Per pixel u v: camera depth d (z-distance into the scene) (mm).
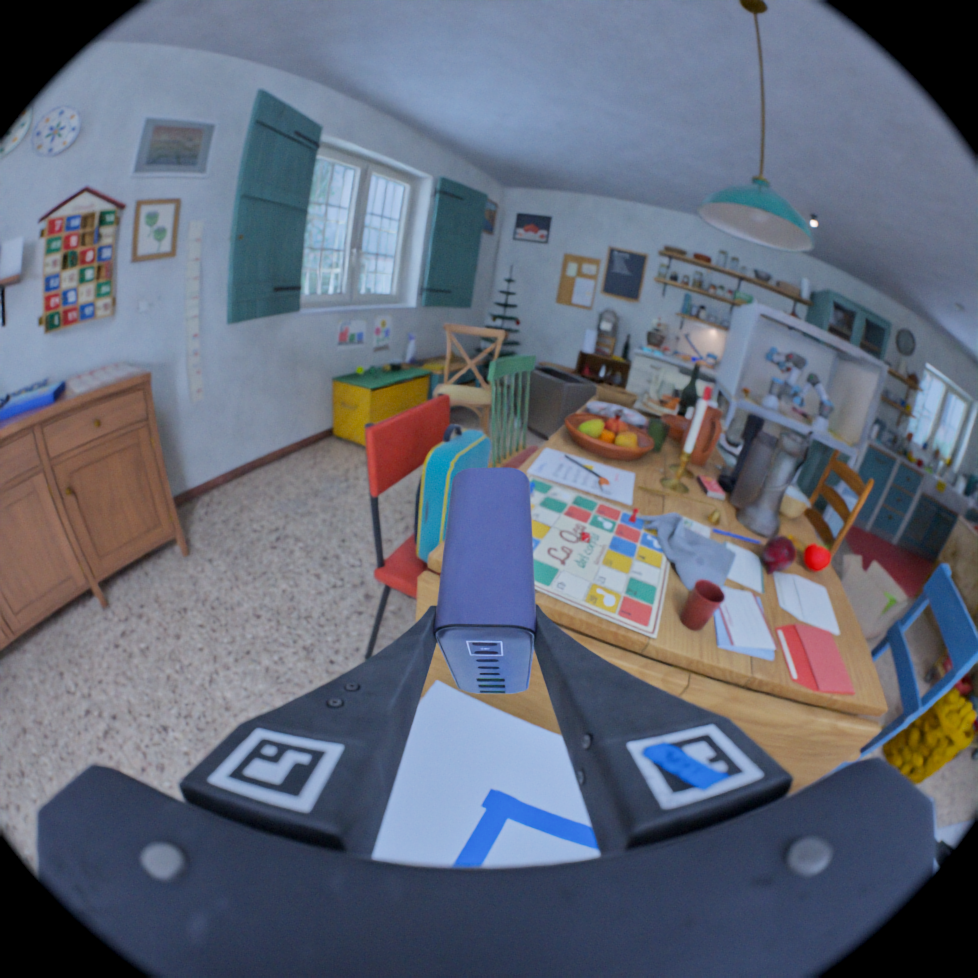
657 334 3360
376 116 1770
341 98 1463
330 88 1345
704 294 3184
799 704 410
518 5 641
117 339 1118
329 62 1044
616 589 594
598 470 1008
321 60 1008
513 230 3848
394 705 75
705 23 461
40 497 708
